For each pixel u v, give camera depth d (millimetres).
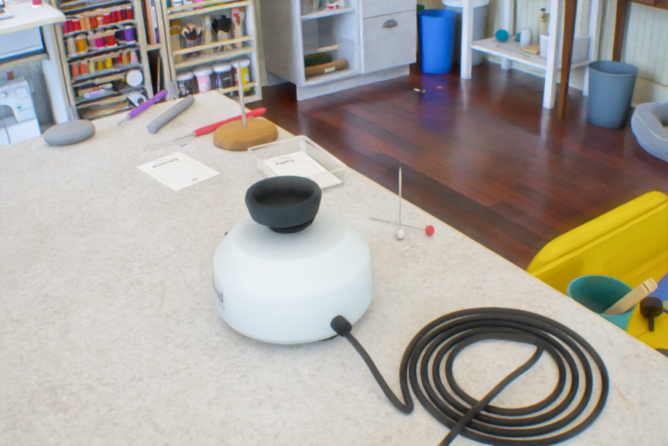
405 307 429
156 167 643
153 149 686
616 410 336
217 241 513
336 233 402
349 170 616
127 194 595
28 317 434
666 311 621
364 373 376
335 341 402
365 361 367
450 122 3078
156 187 604
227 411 353
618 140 2830
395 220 530
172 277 471
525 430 324
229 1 2873
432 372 369
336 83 3529
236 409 354
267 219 383
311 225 410
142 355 396
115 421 347
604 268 644
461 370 373
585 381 354
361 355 370
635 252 672
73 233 535
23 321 430
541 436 325
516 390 356
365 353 370
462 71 3657
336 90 3547
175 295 452
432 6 4164
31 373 383
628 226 640
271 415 349
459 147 2816
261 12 3498
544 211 2293
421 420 341
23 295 457
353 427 339
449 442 317
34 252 511
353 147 2862
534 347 386
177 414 352
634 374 359
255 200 398
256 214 385
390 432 335
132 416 351
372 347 395
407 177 2579
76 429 342
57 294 457
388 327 411
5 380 377
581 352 373
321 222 413
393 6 3451
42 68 2941
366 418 345
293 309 379
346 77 3549
